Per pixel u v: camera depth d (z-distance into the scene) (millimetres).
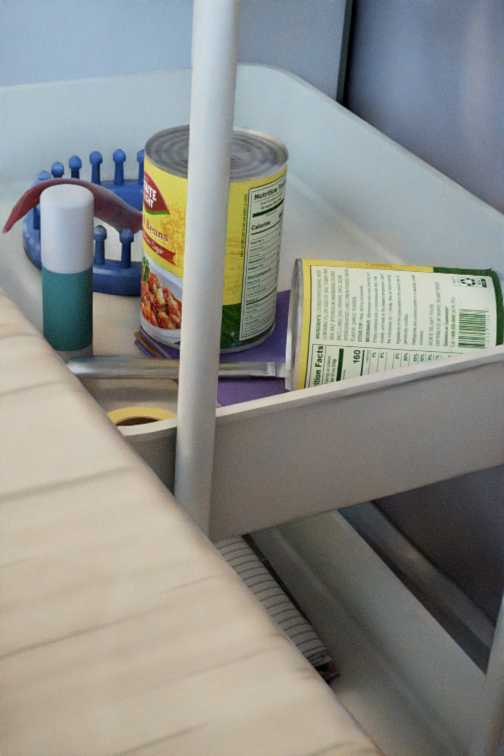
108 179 951
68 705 94
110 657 99
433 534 1162
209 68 478
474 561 1116
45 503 114
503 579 1086
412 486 661
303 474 621
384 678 974
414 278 663
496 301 656
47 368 132
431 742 924
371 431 627
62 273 696
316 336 647
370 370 652
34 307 789
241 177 690
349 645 1001
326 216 922
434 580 1164
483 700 772
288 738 93
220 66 478
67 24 954
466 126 1005
